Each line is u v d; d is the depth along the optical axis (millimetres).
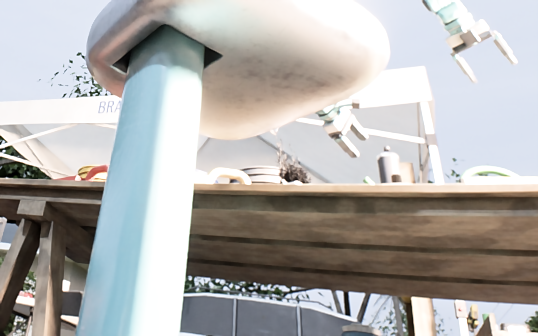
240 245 1293
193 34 836
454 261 1058
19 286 1362
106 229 726
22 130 4511
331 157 4100
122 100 890
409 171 2567
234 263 1483
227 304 7294
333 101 915
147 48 885
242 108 994
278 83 897
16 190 1444
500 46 1159
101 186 1280
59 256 1340
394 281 1265
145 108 793
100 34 950
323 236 1105
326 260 1240
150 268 636
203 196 1152
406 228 967
